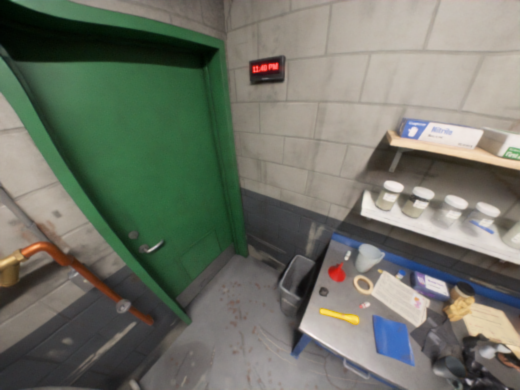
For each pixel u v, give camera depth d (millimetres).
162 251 1133
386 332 659
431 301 756
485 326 607
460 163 587
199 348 1254
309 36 670
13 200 379
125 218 854
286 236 1490
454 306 650
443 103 536
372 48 577
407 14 466
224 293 1678
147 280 907
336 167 914
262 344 1289
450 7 398
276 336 1339
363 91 670
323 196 1059
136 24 513
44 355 503
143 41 633
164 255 1157
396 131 669
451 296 726
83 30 437
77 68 506
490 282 693
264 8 698
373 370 552
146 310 960
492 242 508
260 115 1020
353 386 1018
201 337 1326
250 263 2005
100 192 716
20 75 368
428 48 484
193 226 1334
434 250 810
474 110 489
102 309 713
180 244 1265
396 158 721
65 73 481
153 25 560
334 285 879
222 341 1305
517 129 435
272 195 1325
